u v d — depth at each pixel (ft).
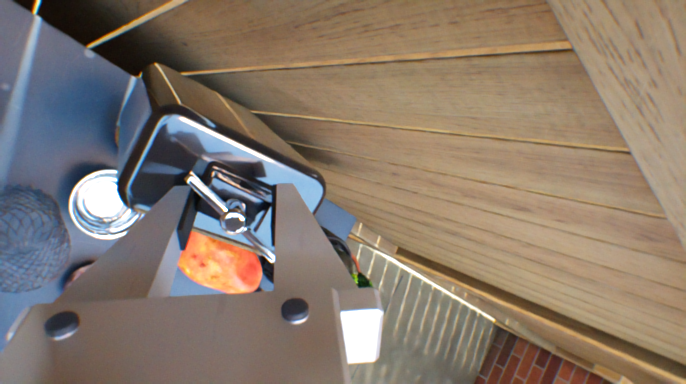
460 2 0.756
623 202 1.171
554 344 8.409
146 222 0.534
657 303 1.953
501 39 0.794
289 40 1.260
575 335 3.707
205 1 1.295
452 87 1.047
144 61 2.539
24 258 1.644
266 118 2.362
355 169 2.459
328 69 1.317
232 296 0.339
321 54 1.241
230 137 0.658
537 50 0.784
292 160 0.720
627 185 1.072
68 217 1.701
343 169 2.627
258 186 0.690
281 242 0.506
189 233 0.572
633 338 3.168
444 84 1.053
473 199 1.854
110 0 1.752
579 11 0.450
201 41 1.669
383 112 1.425
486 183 1.584
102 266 0.458
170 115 0.614
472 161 1.442
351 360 0.429
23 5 2.757
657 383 5.477
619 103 0.555
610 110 0.577
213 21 1.414
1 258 1.604
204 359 0.289
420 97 1.185
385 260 7.340
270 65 1.543
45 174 1.632
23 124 1.566
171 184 0.644
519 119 1.032
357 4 0.918
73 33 2.812
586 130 0.935
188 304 0.330
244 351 0.295
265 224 0.728
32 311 0.319
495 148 1.254
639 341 3.161
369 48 1.070
